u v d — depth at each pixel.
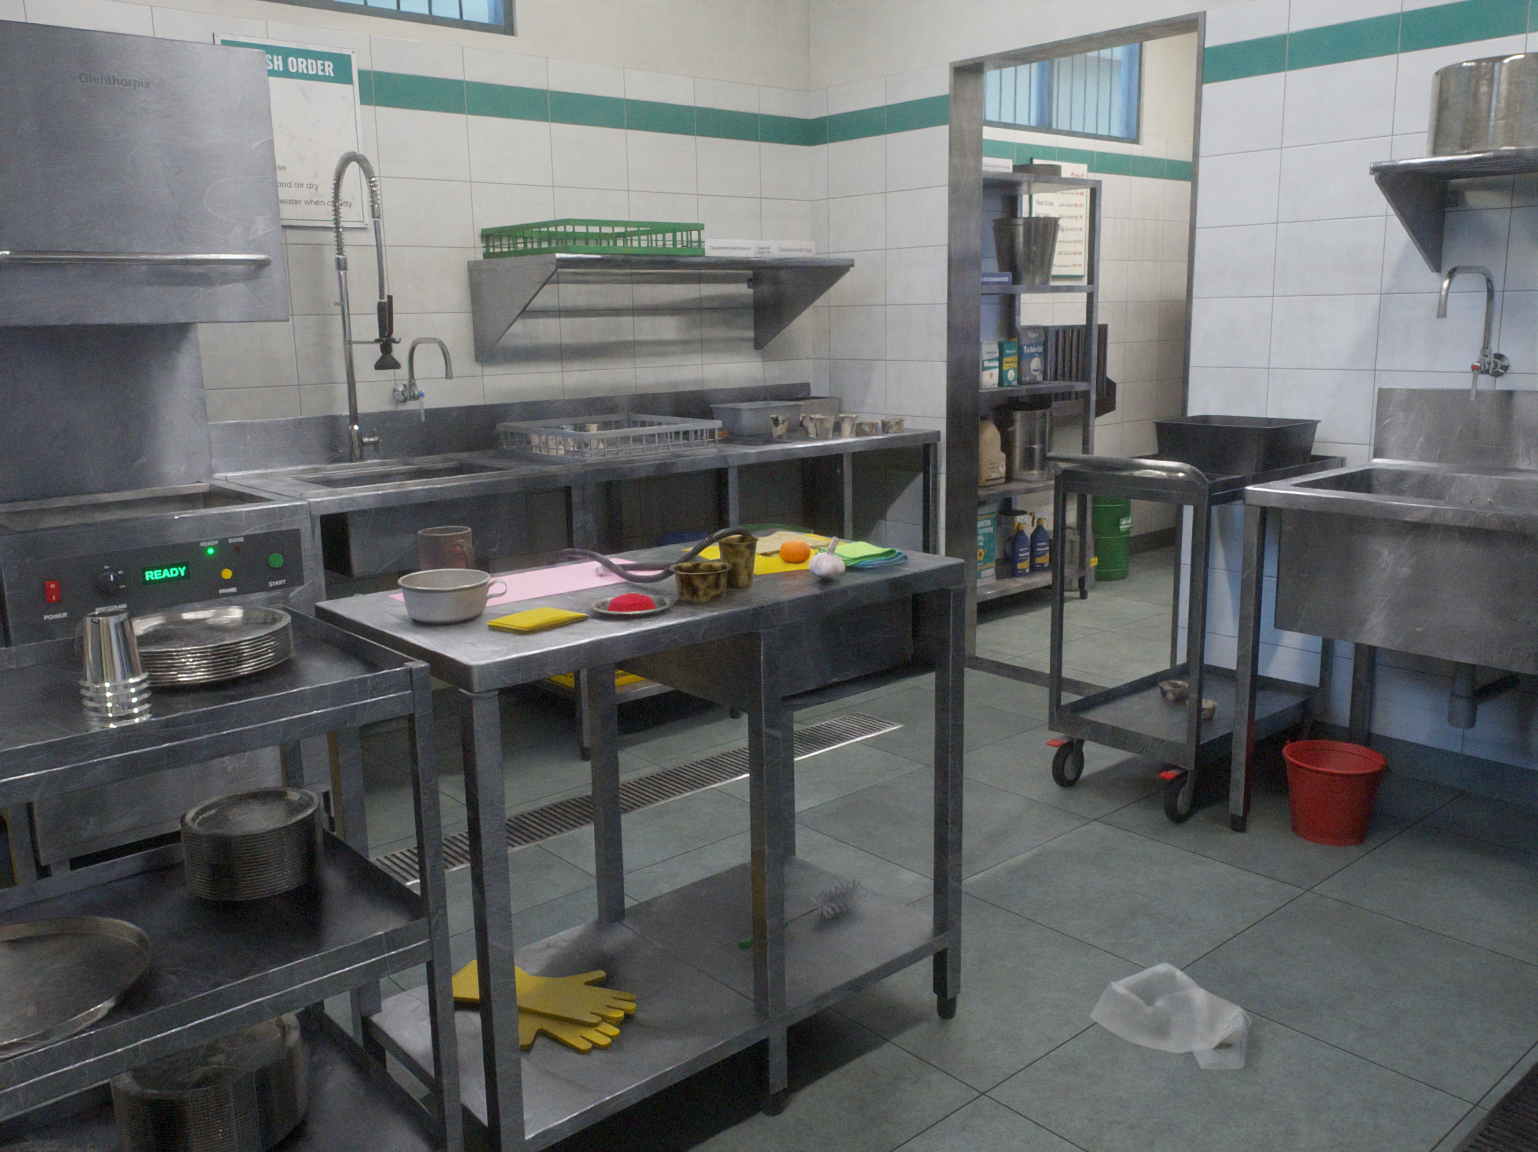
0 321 2.623
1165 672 3.860
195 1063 1.758
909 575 2.127
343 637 1.761
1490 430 3.239
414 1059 1.965
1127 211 6.332
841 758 3.776
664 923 2.387
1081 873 2.981
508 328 3.957
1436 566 2.800
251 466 3.685
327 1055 1.971
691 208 4.606
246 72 2.869
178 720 1.398
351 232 3.810
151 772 1.386
